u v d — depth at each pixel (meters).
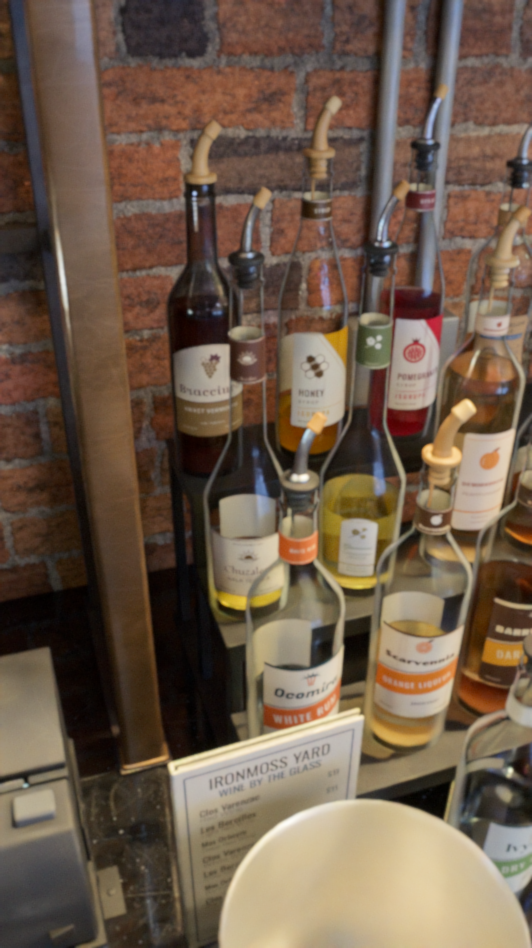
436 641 0.696
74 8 0.486
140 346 0.972
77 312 0.587
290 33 0.841
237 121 0.871
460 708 0.828
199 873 0.643
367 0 0.847
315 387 0.839
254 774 0.600
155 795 0.841
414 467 0.898
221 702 0.944
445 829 0.575
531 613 0.730
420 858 0.605
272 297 0.994
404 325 0.848
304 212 0.769
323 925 0.678
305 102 0.883
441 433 0.630
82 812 0.657
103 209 0.555
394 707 0.747
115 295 0.590
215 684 0.967
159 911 0.735
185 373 0.796
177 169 0.878
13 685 0.630
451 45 0.878
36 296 0.901
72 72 0.504
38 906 0.554
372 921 0.674
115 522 0.692
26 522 1.047
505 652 0.758
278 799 0.628
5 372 0.935
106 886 0.753
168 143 0.860
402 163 0.956
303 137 0.903
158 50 0.810
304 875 0.624
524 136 0.812
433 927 0.636
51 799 0.552
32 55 0.496
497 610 0.738
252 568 0.767
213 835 0.622
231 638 0.786
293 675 0.663
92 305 0.588
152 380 1.000
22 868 0.535
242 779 0.598
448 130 0.931
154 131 0.850
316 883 0.638
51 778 0.575
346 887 0.650
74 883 0.553
